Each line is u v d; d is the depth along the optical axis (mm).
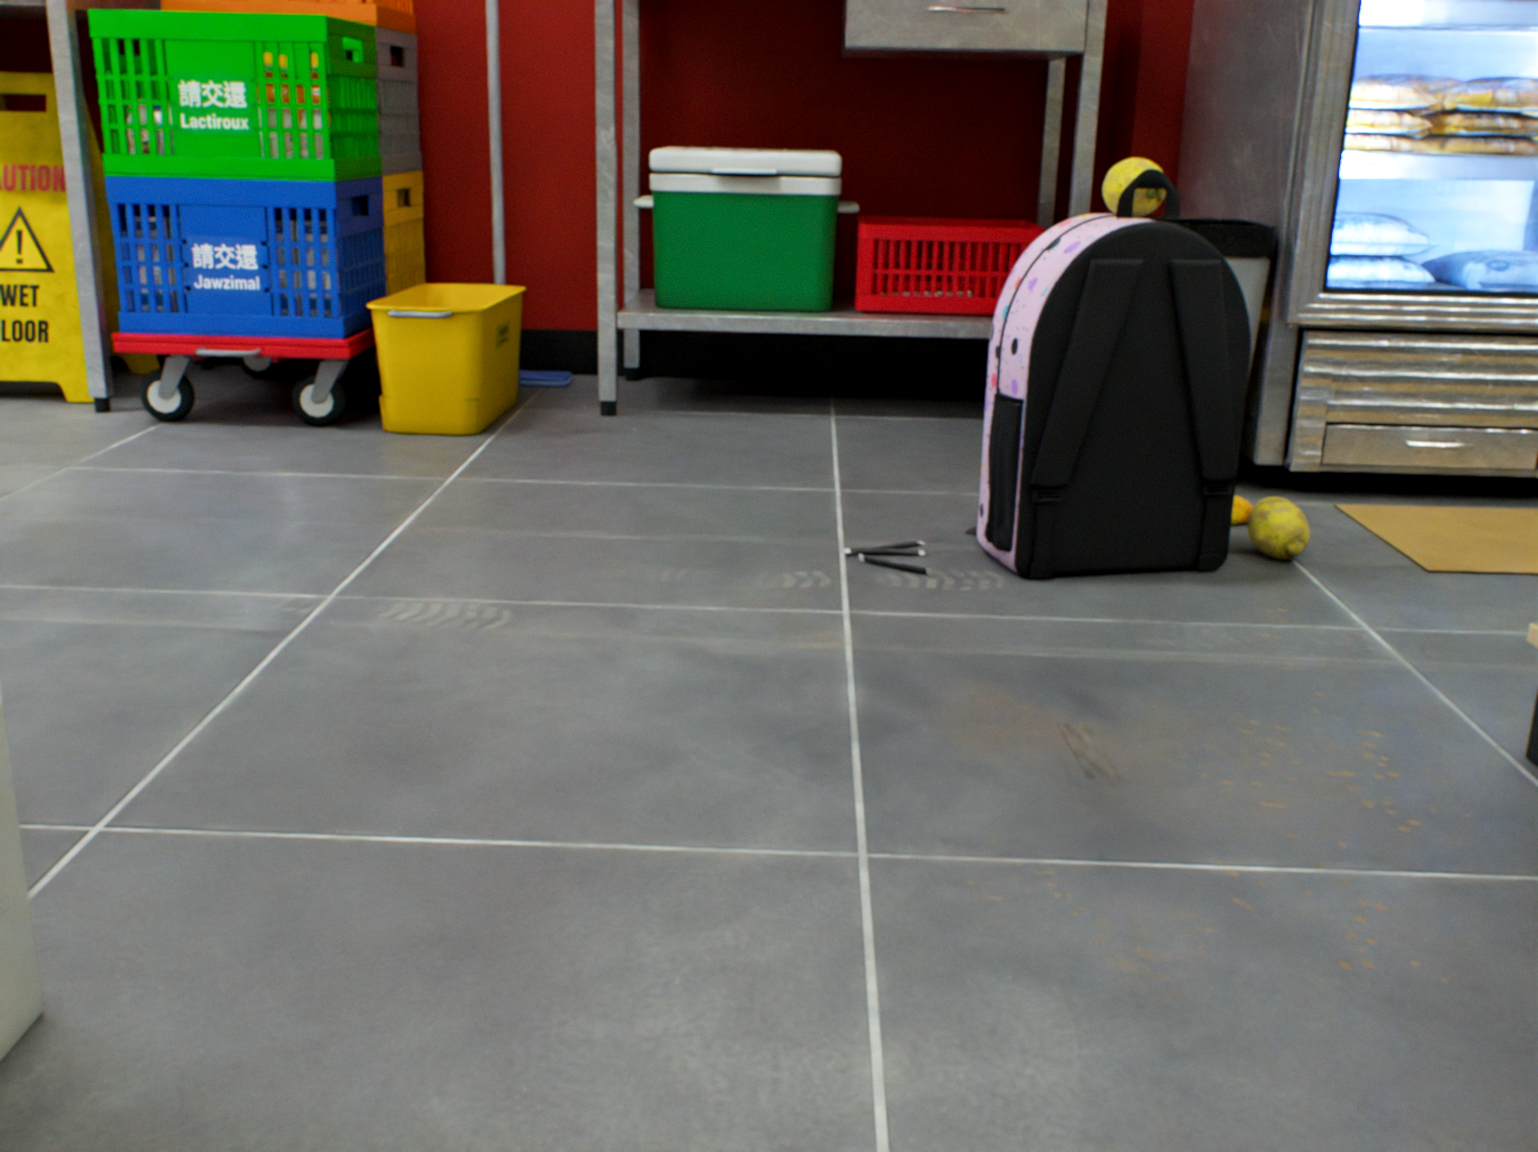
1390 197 2921
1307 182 2237
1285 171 2300
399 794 1282
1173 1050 951
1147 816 1274
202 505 2195
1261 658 1663
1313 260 2270
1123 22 3104
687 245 2891
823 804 1282
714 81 3192
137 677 1530
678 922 1089
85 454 2497
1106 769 1366
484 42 3183
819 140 3220
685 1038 952
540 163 3250
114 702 1464
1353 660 1664
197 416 2824
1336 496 2414
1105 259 1830
